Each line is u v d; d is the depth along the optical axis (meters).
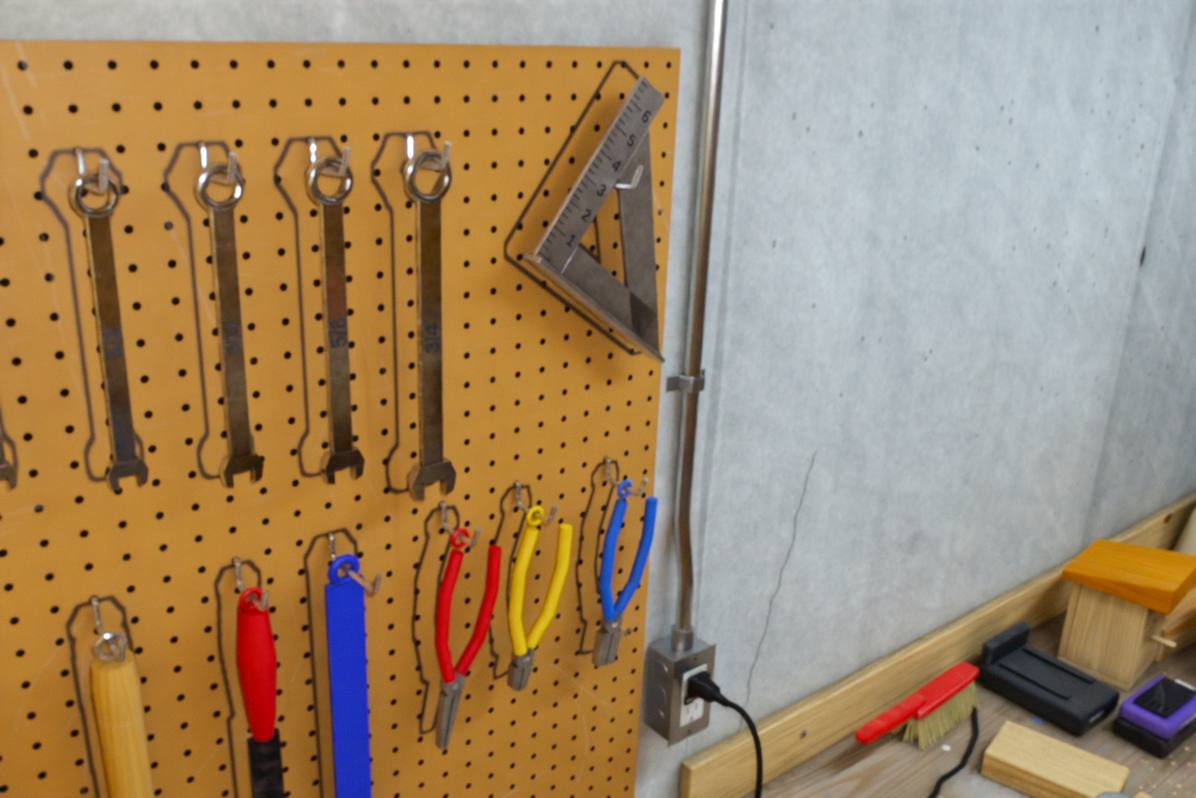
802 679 1.383
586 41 0.890
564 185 0.889
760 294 1.116
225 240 0.693
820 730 1.408
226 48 0.689
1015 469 1.582
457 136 0.813
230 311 0.709
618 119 0.866
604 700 1.112
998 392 1.484
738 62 1.002
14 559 0.698
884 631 1.479
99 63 0.645
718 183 1.032
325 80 0.736
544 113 0.856
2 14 0.625
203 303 0.728
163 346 0.720
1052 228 1.448
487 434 0.914
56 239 0.658
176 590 0.777
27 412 0.677
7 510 0.686
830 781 1.372
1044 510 1.683
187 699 0.808
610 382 0.986
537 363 0.926
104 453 0.715
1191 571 1.544
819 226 1.143
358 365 0.817
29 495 0.692
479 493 0.928
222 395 0.756
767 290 1.121
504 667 1.008
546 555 0.999
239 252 0.734
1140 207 1.593
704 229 1.015
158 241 0.698
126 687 0.723
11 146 0.628
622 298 0.925
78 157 0.647
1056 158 1.403
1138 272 1.650
